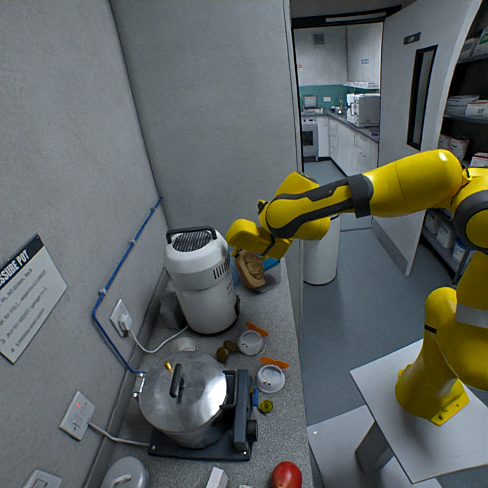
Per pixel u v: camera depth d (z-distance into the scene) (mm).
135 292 922
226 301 877
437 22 1319
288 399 691
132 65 916
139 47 879
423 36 1424
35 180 495
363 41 3545
